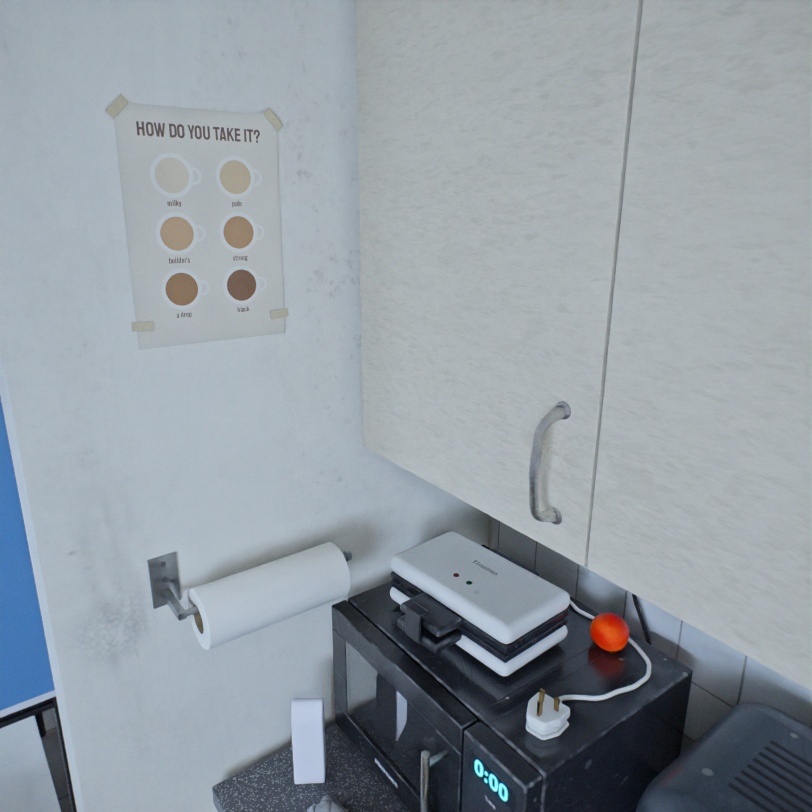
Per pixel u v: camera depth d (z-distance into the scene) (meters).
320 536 1.138
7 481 1.166
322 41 0.928
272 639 1.132
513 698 0.927
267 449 1.036
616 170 0.634
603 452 0.706
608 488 0.709
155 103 0.824
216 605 0.935
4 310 0.784
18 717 1.297
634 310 0.645
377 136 0.925
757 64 0.519
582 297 0.692
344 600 1.148
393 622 1.087
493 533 1.382
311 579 1.013
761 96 0.521
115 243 0.836
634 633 1.119
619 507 0.702
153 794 1.070
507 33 0.710
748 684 0.968
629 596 1.113
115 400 0.883
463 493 0.912
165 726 1.052
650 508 0.671
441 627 0.969
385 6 0.862
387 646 1.034
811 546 0.551
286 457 1.059
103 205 0.818
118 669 0.981
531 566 1.294
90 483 0.891
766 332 0.549
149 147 0.831
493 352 0.814
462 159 0.798
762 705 0.873
